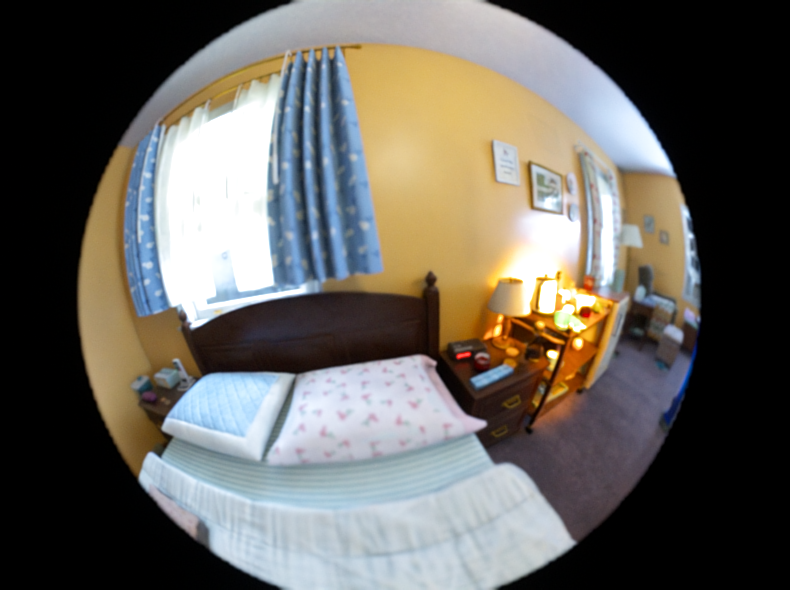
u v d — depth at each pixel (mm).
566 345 608
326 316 778
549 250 1003
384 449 422
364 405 504
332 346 831
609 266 1292
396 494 317
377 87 566
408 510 239
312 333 796
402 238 809
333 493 317
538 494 196
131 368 430
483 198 823
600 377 926
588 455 436
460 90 617
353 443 415
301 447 385
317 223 569
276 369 809
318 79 419
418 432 443
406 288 876
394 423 453
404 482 351
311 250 631
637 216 1075
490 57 440
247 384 575
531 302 876
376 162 692
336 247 576
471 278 930
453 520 203
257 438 386
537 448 675
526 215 897
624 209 1157
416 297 837
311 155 495
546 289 778
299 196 554
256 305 702
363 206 566
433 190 771
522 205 875
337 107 476
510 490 228
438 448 445
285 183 476
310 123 453
